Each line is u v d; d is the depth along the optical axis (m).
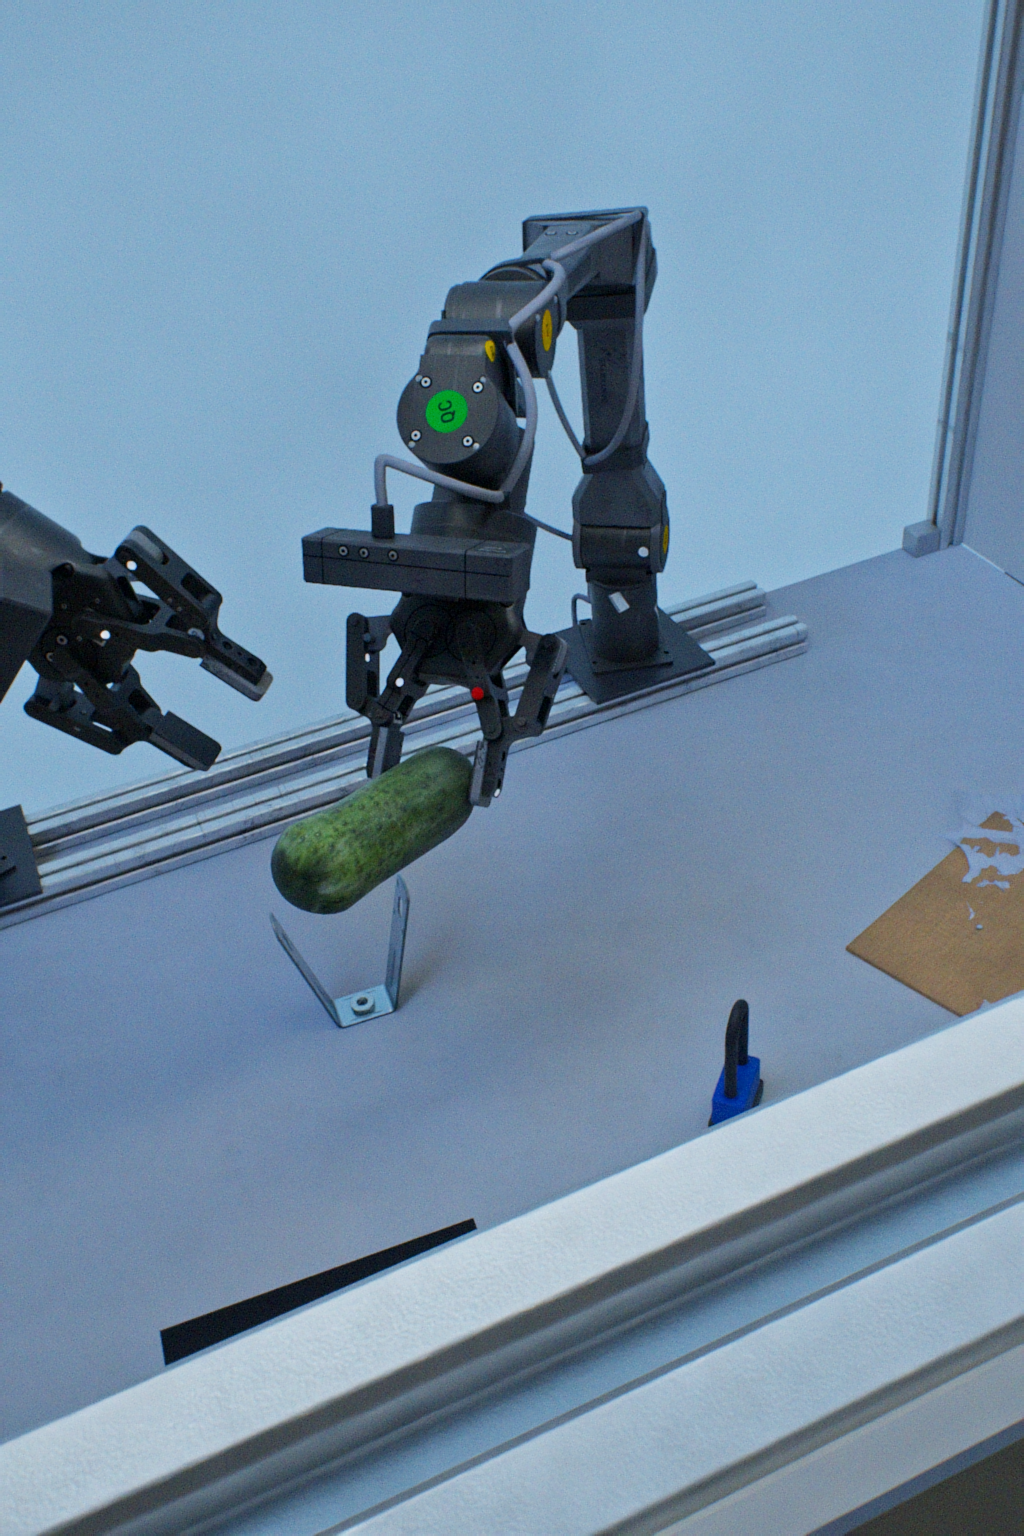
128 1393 0.114
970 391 1.400
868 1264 0.124
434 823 0.780
